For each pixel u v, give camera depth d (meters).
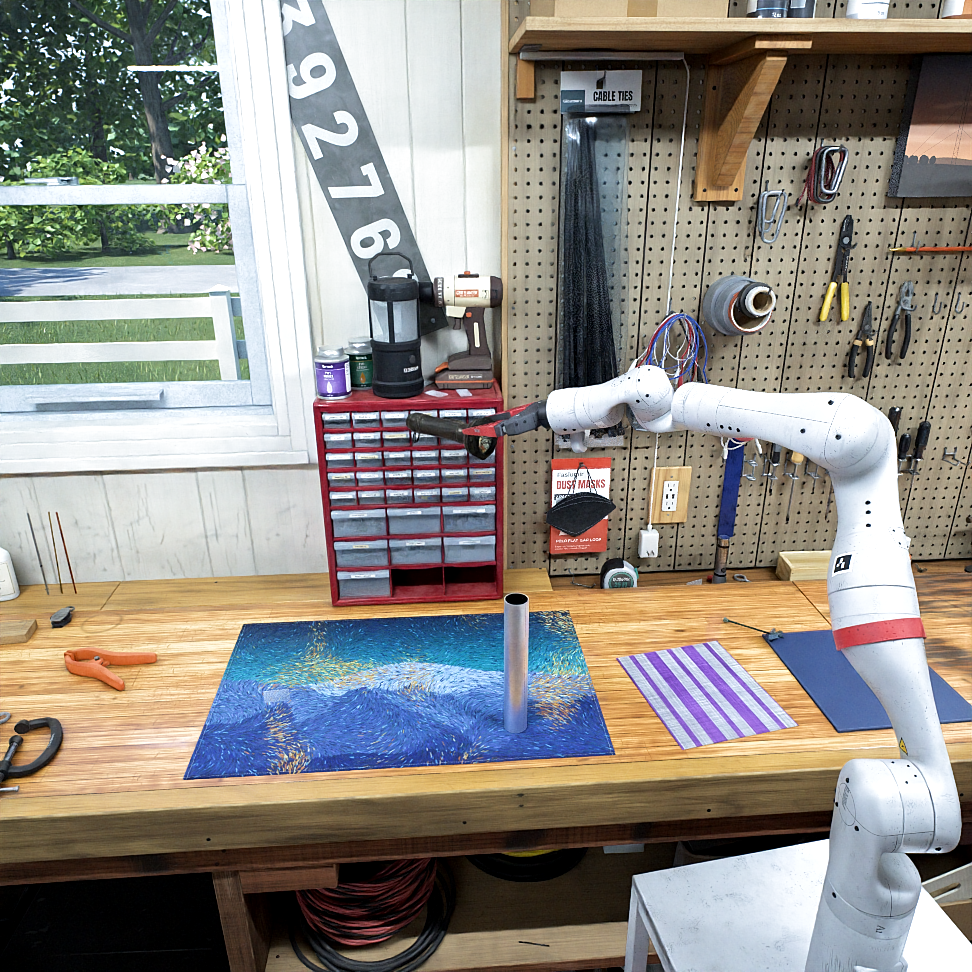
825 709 1.358
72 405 1.714
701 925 1.003
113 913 1.696
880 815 0.773
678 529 1.840
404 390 1.526
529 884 1.566
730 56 1.341
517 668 1.260
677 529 1.841
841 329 1.681
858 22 1.221
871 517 0.908
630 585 1.777
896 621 0.833
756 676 1.453
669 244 1.584
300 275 1.562
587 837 1.272
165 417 1.721
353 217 1.540
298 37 1.414
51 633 1.603
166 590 1.764
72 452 1.672
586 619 1.640
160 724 1.339
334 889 1.394
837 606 0.876
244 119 1.455
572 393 1.249
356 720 1.344
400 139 1.496
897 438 1.791
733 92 1.406
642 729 1.319
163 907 1.709
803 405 0.942
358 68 1.445
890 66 1.487
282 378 1.648
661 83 1.492
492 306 1.549
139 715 1.361
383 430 1.549
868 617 0.843
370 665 1.492
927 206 1.594
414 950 1.405
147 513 1.752
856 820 0.796
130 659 1.491
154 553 1.791
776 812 1.259
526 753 1.266
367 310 1.616
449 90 1.470
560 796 1.211
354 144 1.489
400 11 1.415
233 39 1.404
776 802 1.250
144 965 1.587
